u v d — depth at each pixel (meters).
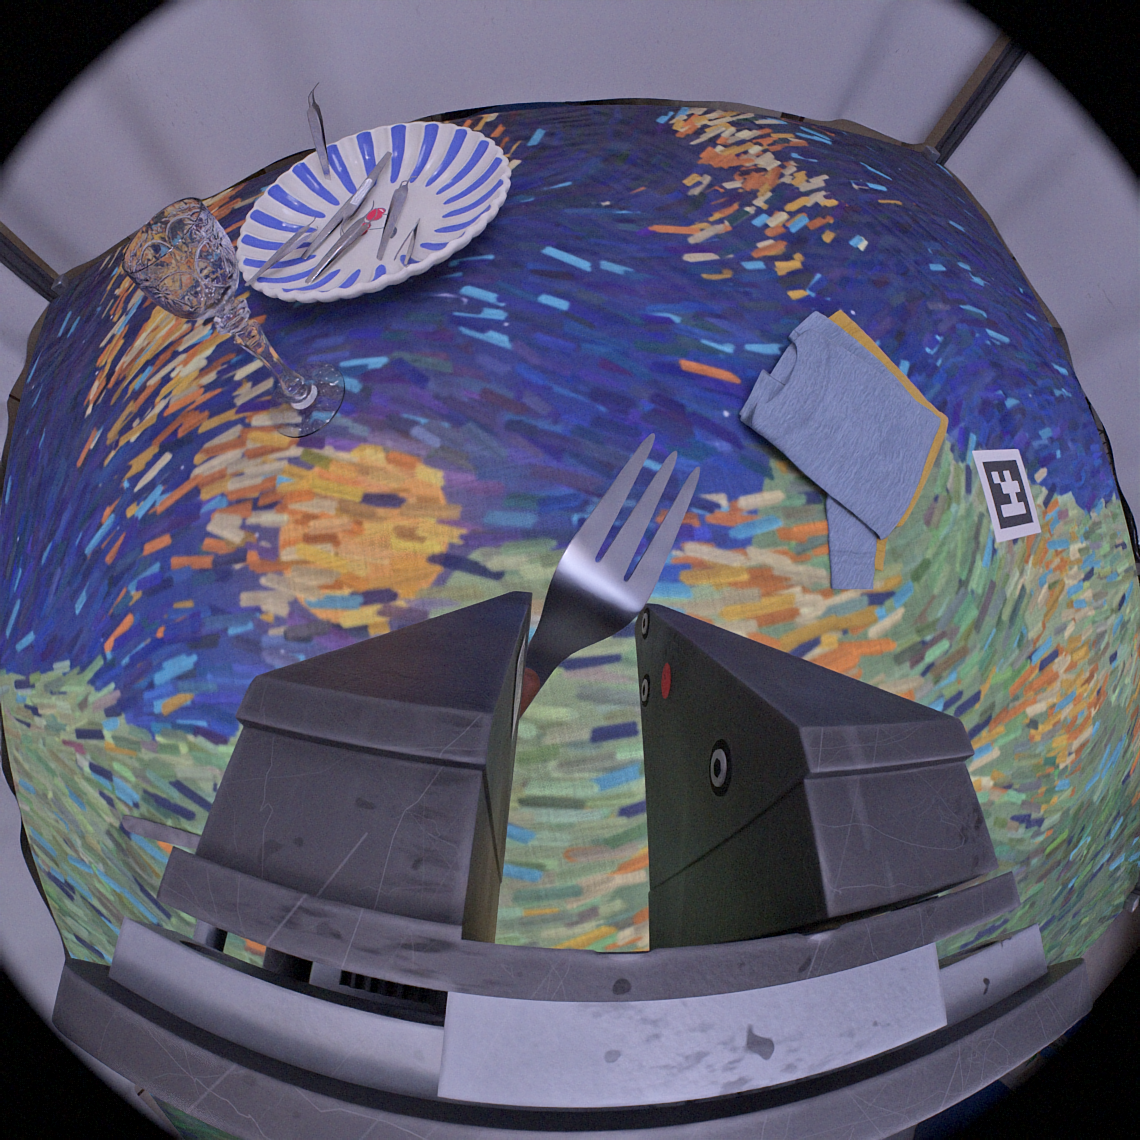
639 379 0.302
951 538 0.293
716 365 0.306
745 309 0.316
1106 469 0.320
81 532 0.270
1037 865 0.248
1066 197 0.248
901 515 0.275
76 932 0.206
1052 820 0.255
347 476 0.284
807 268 0.329
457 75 0.312
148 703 0.253
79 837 0.227
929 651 0.278
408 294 0.309
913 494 0.274
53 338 0.303
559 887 0.248
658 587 0.279
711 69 0.329
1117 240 0.212
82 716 0.246
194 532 0.275
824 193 0.352
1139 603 0.295
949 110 0.669
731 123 0.368
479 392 0.296
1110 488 0.316
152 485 0.279
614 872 0.250
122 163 0.244
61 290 0.309
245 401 0.292
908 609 0.283
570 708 0.266
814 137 0.375
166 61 0.164
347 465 0.285
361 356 0.299
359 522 0.280
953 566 0.290
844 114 0.384
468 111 0.868
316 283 0.291
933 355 0.322
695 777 0.071
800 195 0.348
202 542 0.274
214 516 0.277
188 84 0.200
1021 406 0.321
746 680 0.060
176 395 0.292
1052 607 0.288
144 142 0.236
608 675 0.270
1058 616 0.287
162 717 0.252
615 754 0.263
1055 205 0.270
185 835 0.237
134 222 0.318
